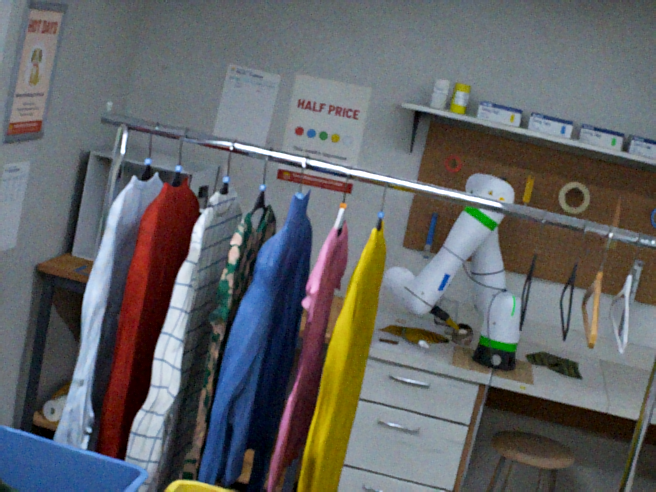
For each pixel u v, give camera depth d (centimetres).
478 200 239.6
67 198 461.1
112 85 480.5
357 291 226.2
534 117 457.7
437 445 429.5
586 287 477.4
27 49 389.4
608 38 466.1
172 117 498.2
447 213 482.7
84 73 446.9
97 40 451.6
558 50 469.9
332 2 481.8
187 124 497.5
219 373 244.2
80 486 217.9
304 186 492.9
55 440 232.7
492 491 496.1
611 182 472.9
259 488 273.8
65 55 424.1
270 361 260.0
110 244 232.5
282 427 234.4
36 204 431.2
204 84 494.3
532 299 483.7
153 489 240.7
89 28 440.4
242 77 491.1
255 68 490.1
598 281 237.4
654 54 464.0
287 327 262.1
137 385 252.5
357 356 255.6
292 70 487.8
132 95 499.8
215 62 492.4
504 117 459.2
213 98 494.4
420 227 485.2
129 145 502.7
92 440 257.3
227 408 228.2
